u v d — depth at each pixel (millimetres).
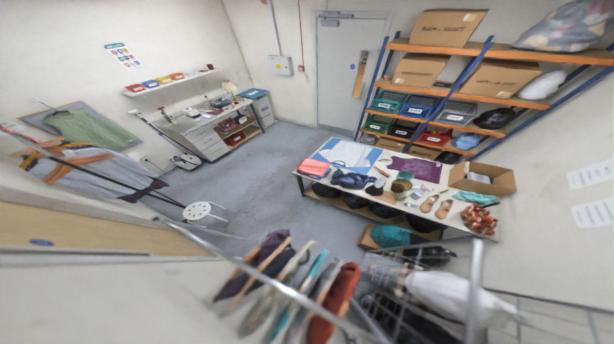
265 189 2679
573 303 758
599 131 1145
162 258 978
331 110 3198
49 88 1631
